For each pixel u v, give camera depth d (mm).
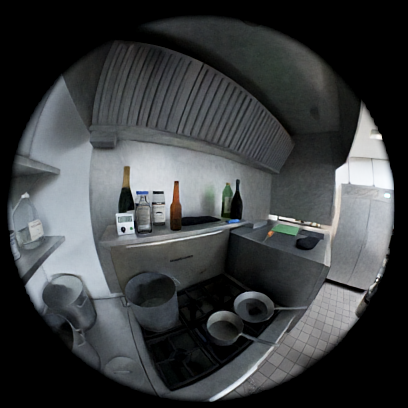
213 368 230
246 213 1310
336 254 1292
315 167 1027
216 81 467
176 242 768
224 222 767
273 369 349
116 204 622
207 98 536
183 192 862
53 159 335
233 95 563
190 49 313
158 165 736
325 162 910
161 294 685
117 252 563
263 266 760
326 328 517
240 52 306
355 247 958
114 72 242
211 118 658
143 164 682
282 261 640
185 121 613
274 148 1086
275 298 638
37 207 295
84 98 209
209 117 638
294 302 510
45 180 320
